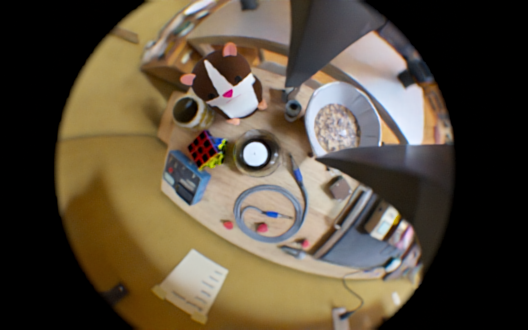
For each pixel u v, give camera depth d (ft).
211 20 0.562
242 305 0.448
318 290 0.678
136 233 0.518
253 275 0.749
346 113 0.449
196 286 0.463
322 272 0.875
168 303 0.239
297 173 0.728
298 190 0.787
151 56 0.754
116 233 0.367
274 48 0.665
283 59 2.659
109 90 0.610
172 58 0.817
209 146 0.660
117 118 1.123
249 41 0.660
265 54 2.720
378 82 0.431
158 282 0.333
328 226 0.783
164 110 2.295
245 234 0.920
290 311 0.442
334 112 0.464
